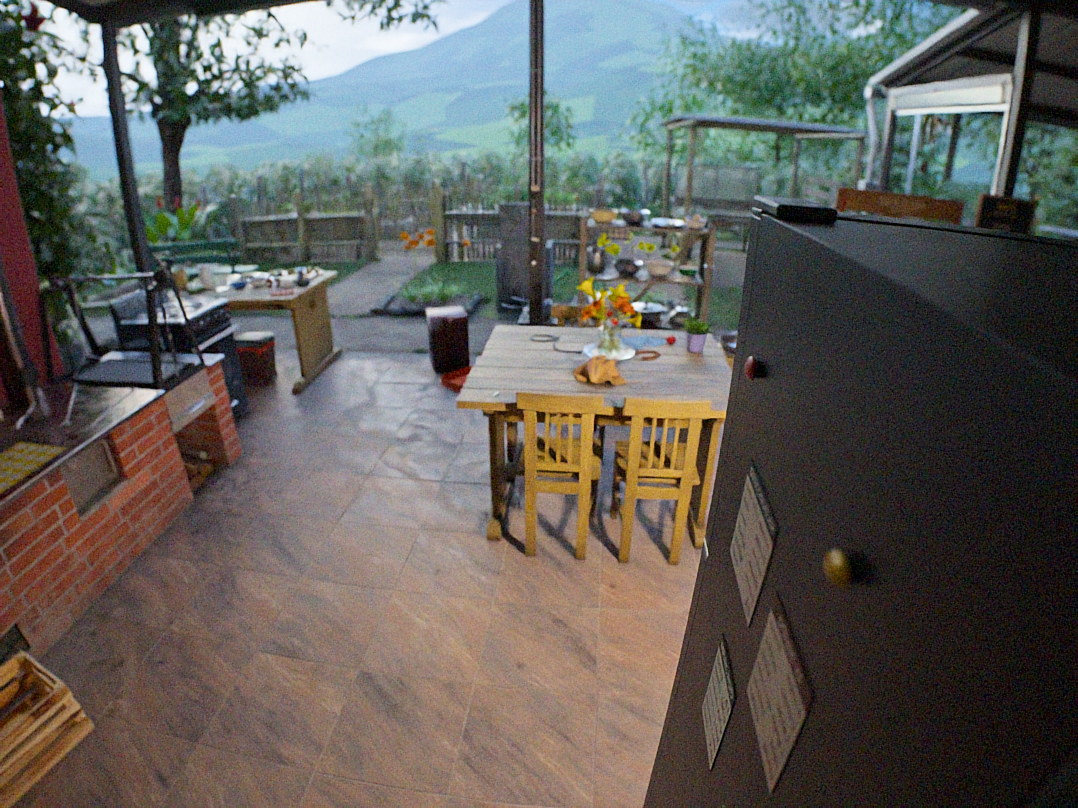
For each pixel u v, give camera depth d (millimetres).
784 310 574
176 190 9353
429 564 2604
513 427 3256
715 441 2555
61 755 1519
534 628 2254
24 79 3104
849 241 487
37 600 1899
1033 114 4929
